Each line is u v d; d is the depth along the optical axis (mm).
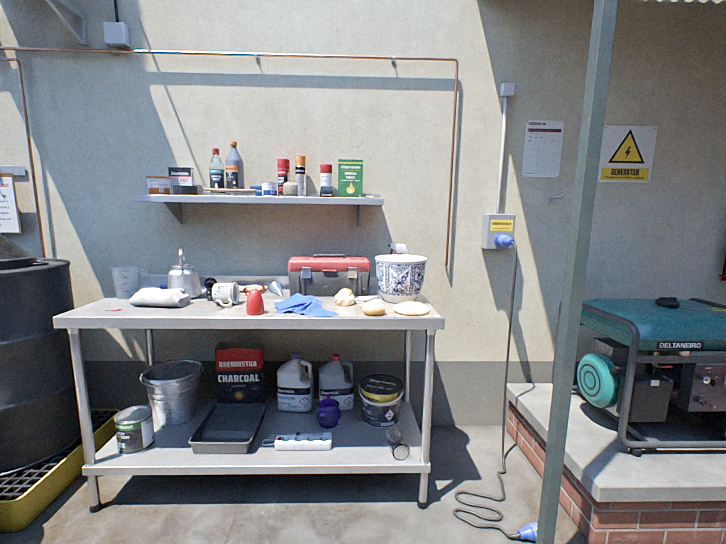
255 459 1612
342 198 1788
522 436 2026
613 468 1465
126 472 1559
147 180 1816
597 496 1378
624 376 1582
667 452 1569
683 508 1427
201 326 1438
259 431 1817
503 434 1954
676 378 1686
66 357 1761
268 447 1695
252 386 1973
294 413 1982
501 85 1929
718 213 2098
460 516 1579
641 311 1624
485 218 2018
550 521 1220
